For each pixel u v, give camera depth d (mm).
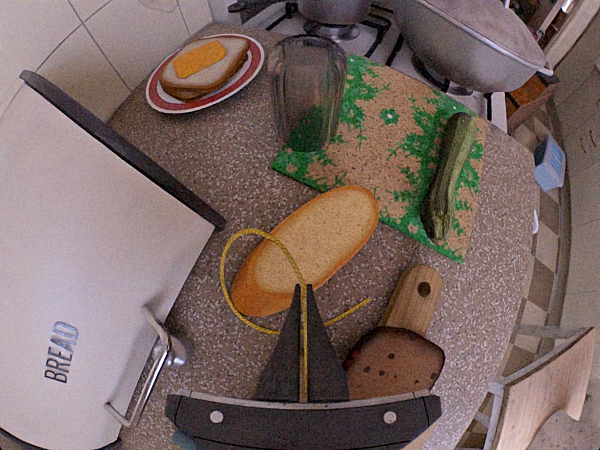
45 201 88
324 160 235
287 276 187
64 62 151
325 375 97
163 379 177
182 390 88
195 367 183
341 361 178
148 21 226
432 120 251
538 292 1008
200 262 211
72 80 177
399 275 205
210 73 242
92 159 105
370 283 204
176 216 160
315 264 190
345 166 233
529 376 221
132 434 152
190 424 67
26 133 76
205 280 206
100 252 117
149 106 271
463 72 238
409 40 271
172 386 176
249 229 173
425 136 244
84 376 107
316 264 190
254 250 198
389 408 75
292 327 126
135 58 251
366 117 251
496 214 220
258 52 271
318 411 77
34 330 79
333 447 62
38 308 84
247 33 312
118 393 140
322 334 120
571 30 743
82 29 145
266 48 296
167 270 167
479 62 207
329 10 301
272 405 86
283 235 197
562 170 1046
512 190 229
